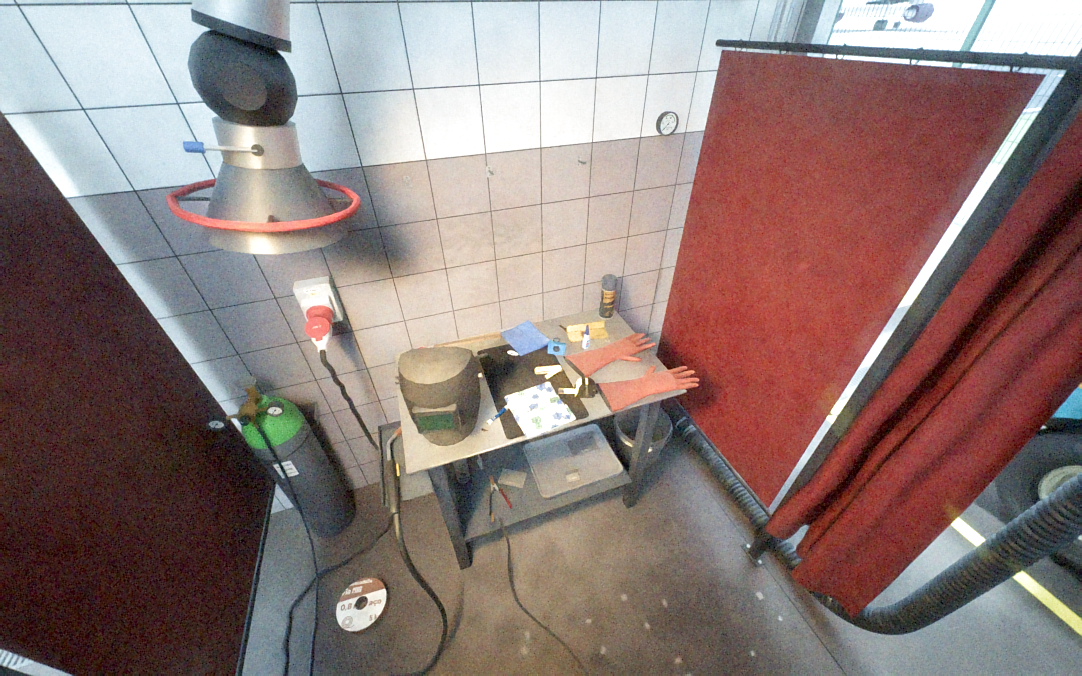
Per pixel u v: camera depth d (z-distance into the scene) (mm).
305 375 1642
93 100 998
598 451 2002
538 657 1561
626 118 1469
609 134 1483
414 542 1912
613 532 1935
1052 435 1716
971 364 903
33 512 802
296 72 1094
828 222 1180
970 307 895
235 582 1390
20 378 836
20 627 736
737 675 1509
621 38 1311
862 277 1123
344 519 1930
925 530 1115
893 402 1091
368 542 1915
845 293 1178
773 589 1732
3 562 733
